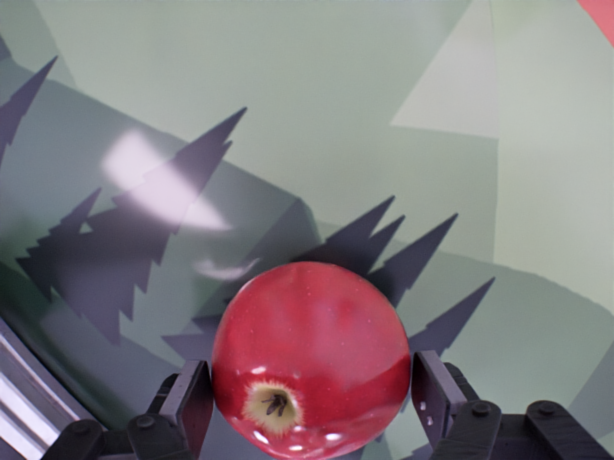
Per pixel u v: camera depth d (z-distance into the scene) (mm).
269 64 168
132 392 179
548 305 189
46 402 156
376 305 134
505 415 100
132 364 178
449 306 185
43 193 166
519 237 184
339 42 169
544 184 182
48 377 171
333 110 172
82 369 176
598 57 177
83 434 87
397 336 133
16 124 161
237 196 173
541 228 184
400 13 169
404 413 190
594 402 200
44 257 169
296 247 177
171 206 172
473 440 85
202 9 163
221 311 178
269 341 118
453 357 188
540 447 83
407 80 173
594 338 194
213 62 166
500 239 183
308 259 178
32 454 149
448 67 173
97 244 171
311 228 177
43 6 156
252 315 126
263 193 174
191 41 164
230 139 170
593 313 193
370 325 126
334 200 176
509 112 177
